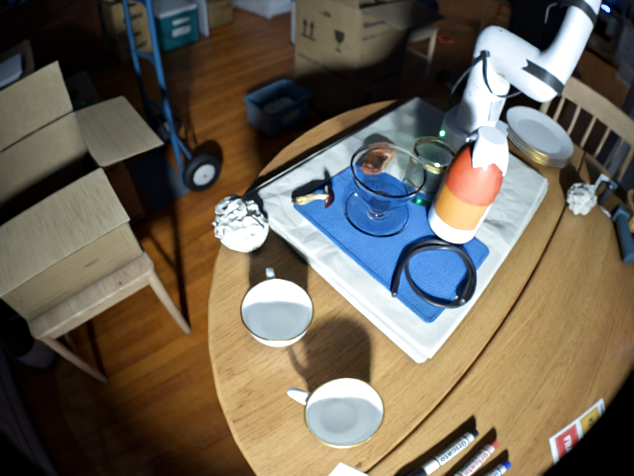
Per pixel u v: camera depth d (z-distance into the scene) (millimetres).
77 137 870
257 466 307
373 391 335
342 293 485
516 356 394
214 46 2842
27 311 663
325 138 742
